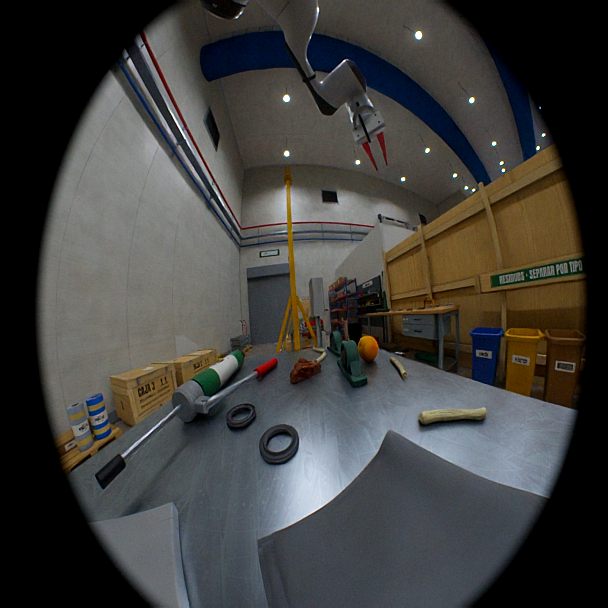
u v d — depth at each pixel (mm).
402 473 75
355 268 5066
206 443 129
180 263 2369
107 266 594
